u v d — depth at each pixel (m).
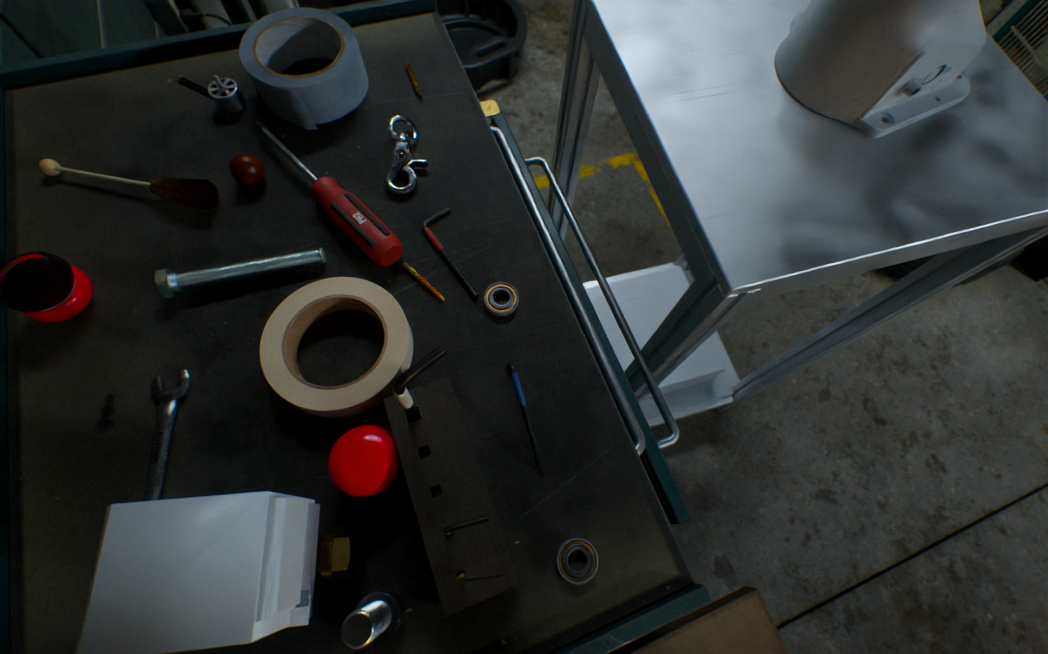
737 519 1.327
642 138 0.535
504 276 0.447
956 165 0.515
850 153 0.510
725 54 0.552
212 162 0.469
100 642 0.226
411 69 0.529
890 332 1.584
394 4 0.554
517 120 1.803
